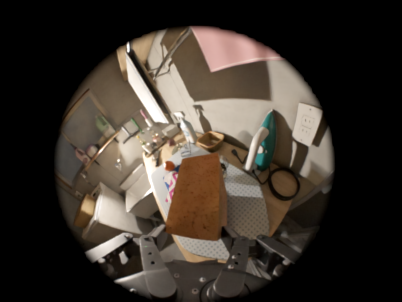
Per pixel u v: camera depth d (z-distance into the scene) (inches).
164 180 16.87
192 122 29.00
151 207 38.10
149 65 17.50
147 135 39.04
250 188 10.26
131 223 32.60
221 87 11.55
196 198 4.28
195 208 3.98
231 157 17.98
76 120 15.76
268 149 10.23
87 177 26.83
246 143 16.81
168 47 8.79
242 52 3.04
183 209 4.15
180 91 20.22
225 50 3.56
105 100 20.32
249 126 13.36
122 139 32.74
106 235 20.89
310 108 3.20
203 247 7.84
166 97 28.60
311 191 7.32
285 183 9.98
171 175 15.96
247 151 17.22
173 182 15.12
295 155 8.51
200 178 4.92
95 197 27.60
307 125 4.49
